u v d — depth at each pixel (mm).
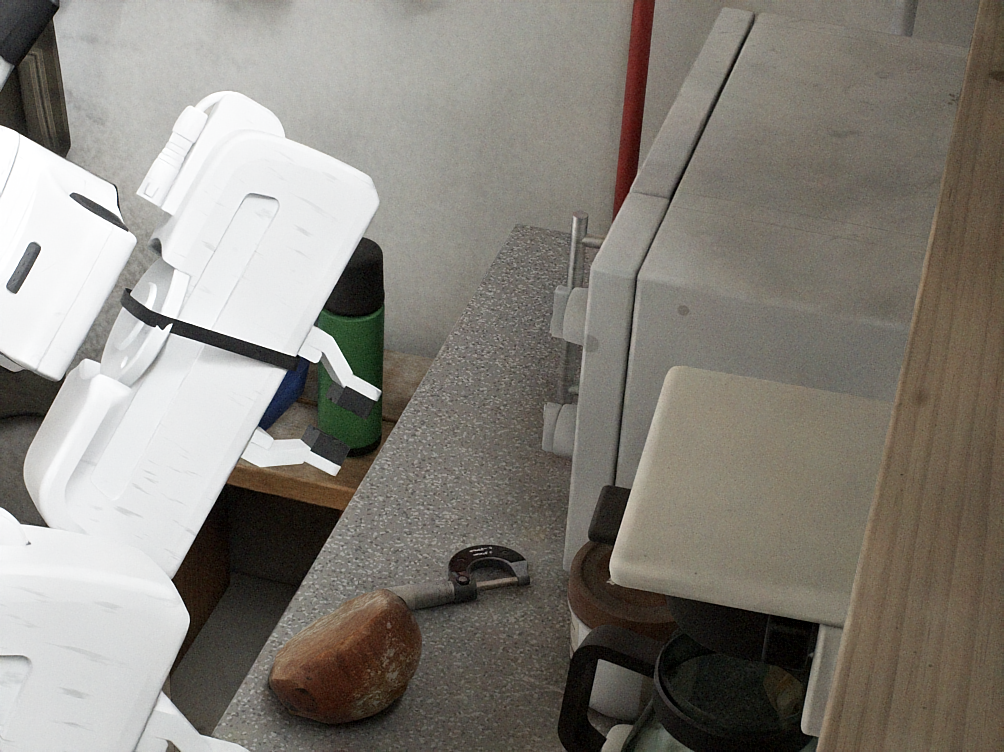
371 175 2430
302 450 860
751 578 941
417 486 1503
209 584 2703
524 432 1570
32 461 831
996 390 653
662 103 2269
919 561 575
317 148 2431
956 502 600
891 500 599
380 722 1287
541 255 1805
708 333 1265
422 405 1593
